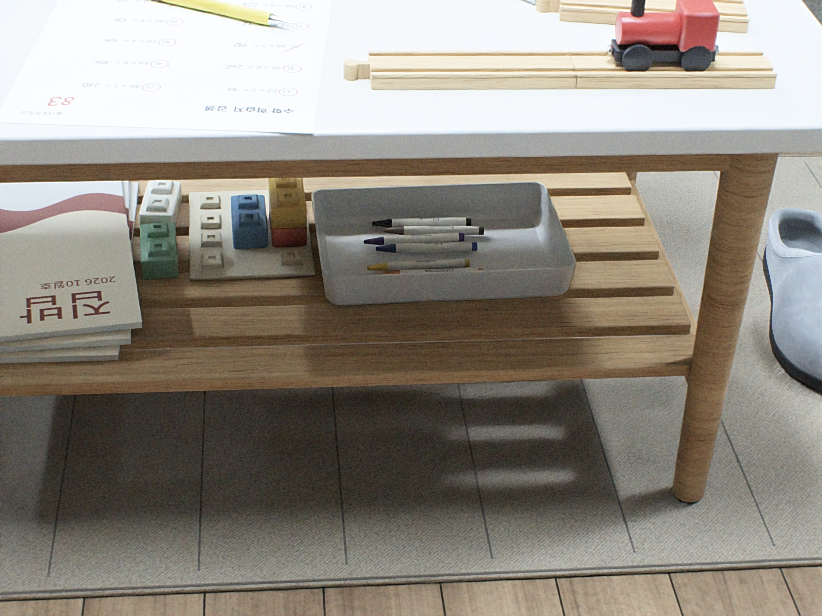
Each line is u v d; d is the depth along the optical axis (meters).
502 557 1.213
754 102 1.025
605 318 1.259
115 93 1.003
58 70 1.030
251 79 1.028
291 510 1.252
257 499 1.262
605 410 1.380
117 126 0.964
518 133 0.981
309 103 1.000
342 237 1.349
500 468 1.306
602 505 1.270
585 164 1.076
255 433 1.335
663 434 1.353
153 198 1.352
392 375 1.184
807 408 1.393
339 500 1.264
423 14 1.133
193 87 1.014
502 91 1.026
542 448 1.331
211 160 0.971
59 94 0.999
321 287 1.283
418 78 1.019
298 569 1.194
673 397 1.400
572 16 1.127
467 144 0.982
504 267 1.316
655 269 1.325
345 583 1.185
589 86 1.032
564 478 1.298
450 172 1.069
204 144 0.964
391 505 1.261
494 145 0.984
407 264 1.298
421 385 1.402
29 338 1.185
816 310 1.431
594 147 0.992
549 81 1.028
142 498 1.258
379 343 1.218
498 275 1.255
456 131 0.977
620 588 1.196
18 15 1.107
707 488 1.293
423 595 1.183
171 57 1.053
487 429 1.351
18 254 1.278
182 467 1.293
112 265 1.268
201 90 1.011
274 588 1.180
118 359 1.187
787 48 1.103
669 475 1.306
